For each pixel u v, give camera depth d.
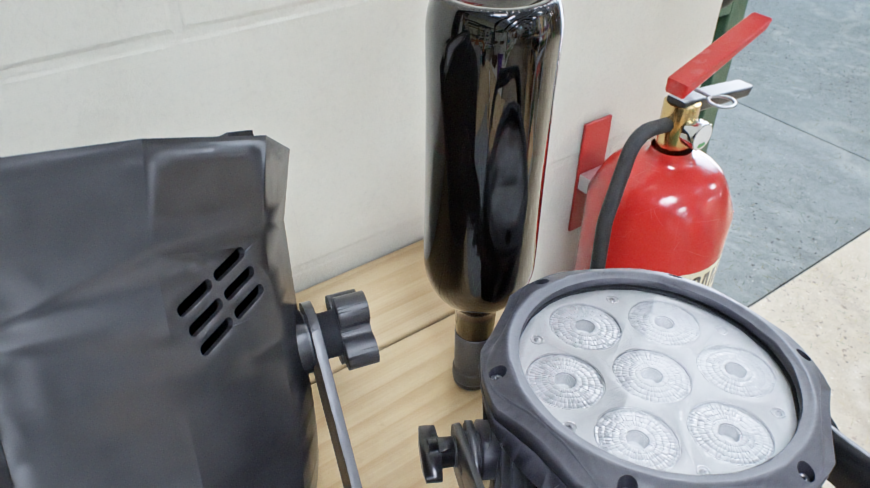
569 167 0.802
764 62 3.213
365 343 0.376
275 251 0.345
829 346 1.835
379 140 0.620
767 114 2.824
